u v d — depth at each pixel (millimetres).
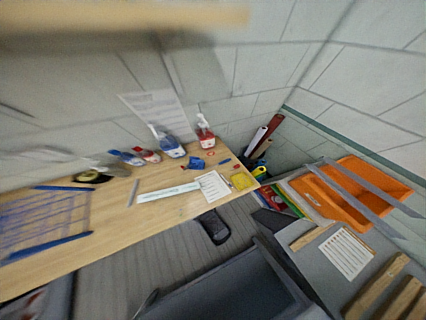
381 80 385
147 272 918
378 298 486
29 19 100
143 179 567
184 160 646
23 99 270
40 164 453
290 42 393
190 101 455
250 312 678
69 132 382
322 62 485
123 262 951
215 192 535
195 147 711
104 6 108
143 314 664
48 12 100
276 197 942
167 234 1078
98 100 330
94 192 521
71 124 361
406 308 469
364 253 578
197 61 337
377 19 336
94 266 932
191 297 707
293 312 406
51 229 430
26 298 695
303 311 388
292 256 564
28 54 217
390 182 480
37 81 253
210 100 489
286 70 500
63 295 766
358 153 543
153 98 386
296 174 629
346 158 534
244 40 334
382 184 506
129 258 967
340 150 603
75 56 241
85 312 790
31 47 212
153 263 952
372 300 472
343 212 385
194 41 293
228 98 519
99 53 250
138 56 278
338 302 477
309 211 511
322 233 628
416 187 442
